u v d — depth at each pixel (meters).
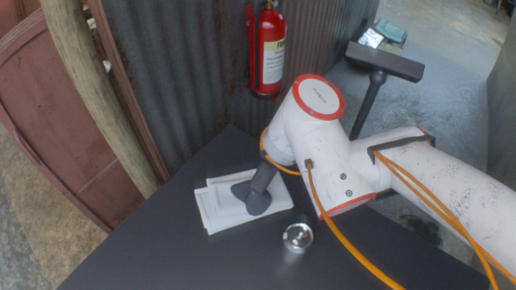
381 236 0.637
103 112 0.641
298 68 1.733
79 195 0.853
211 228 0.622
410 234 0.637
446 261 0.579
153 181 0.952
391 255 0.603
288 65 1.575
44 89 0.596
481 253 0.150
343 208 0.312
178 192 0.715
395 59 0.366
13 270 1.110
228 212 0.619
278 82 1.140
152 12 0.657
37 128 0.623
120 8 0.574
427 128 1.948
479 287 0.508
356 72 2.388
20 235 1.288
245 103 1.352
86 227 1.388
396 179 0.315
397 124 1.967
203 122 1.135
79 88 0.572
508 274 0.122
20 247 1.237
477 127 1.976
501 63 2.033
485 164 1.716
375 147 0.316
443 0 4.306
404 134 0.346
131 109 0.863
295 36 1.466
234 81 1.171
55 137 0.690
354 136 0.509
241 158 0.793
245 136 0.848
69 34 0.463
